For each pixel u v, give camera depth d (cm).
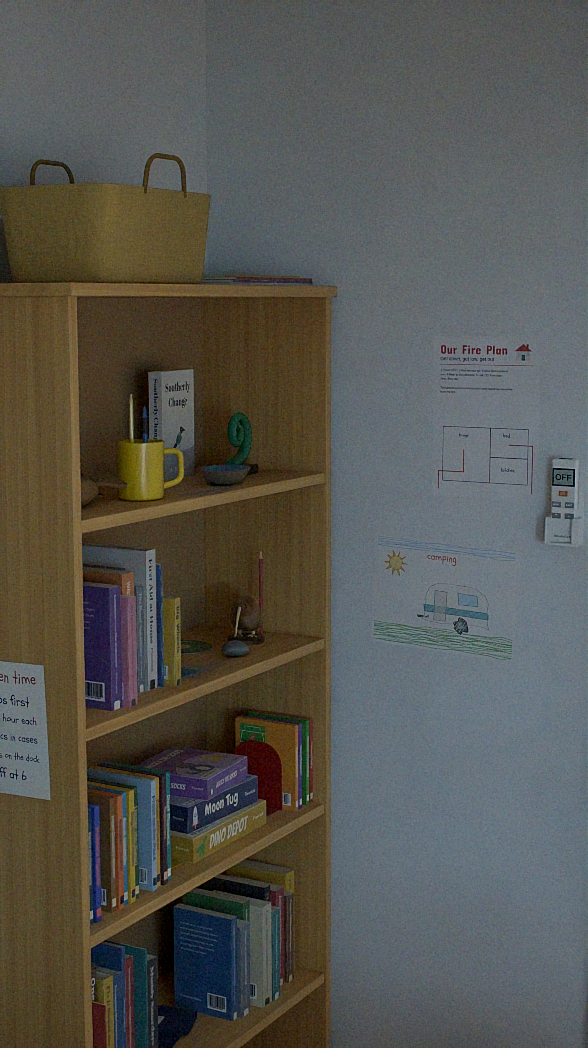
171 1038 284.1
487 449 289.3
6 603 241.4
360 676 308.6
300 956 316.5
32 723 241.5
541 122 276.7
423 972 309.7
